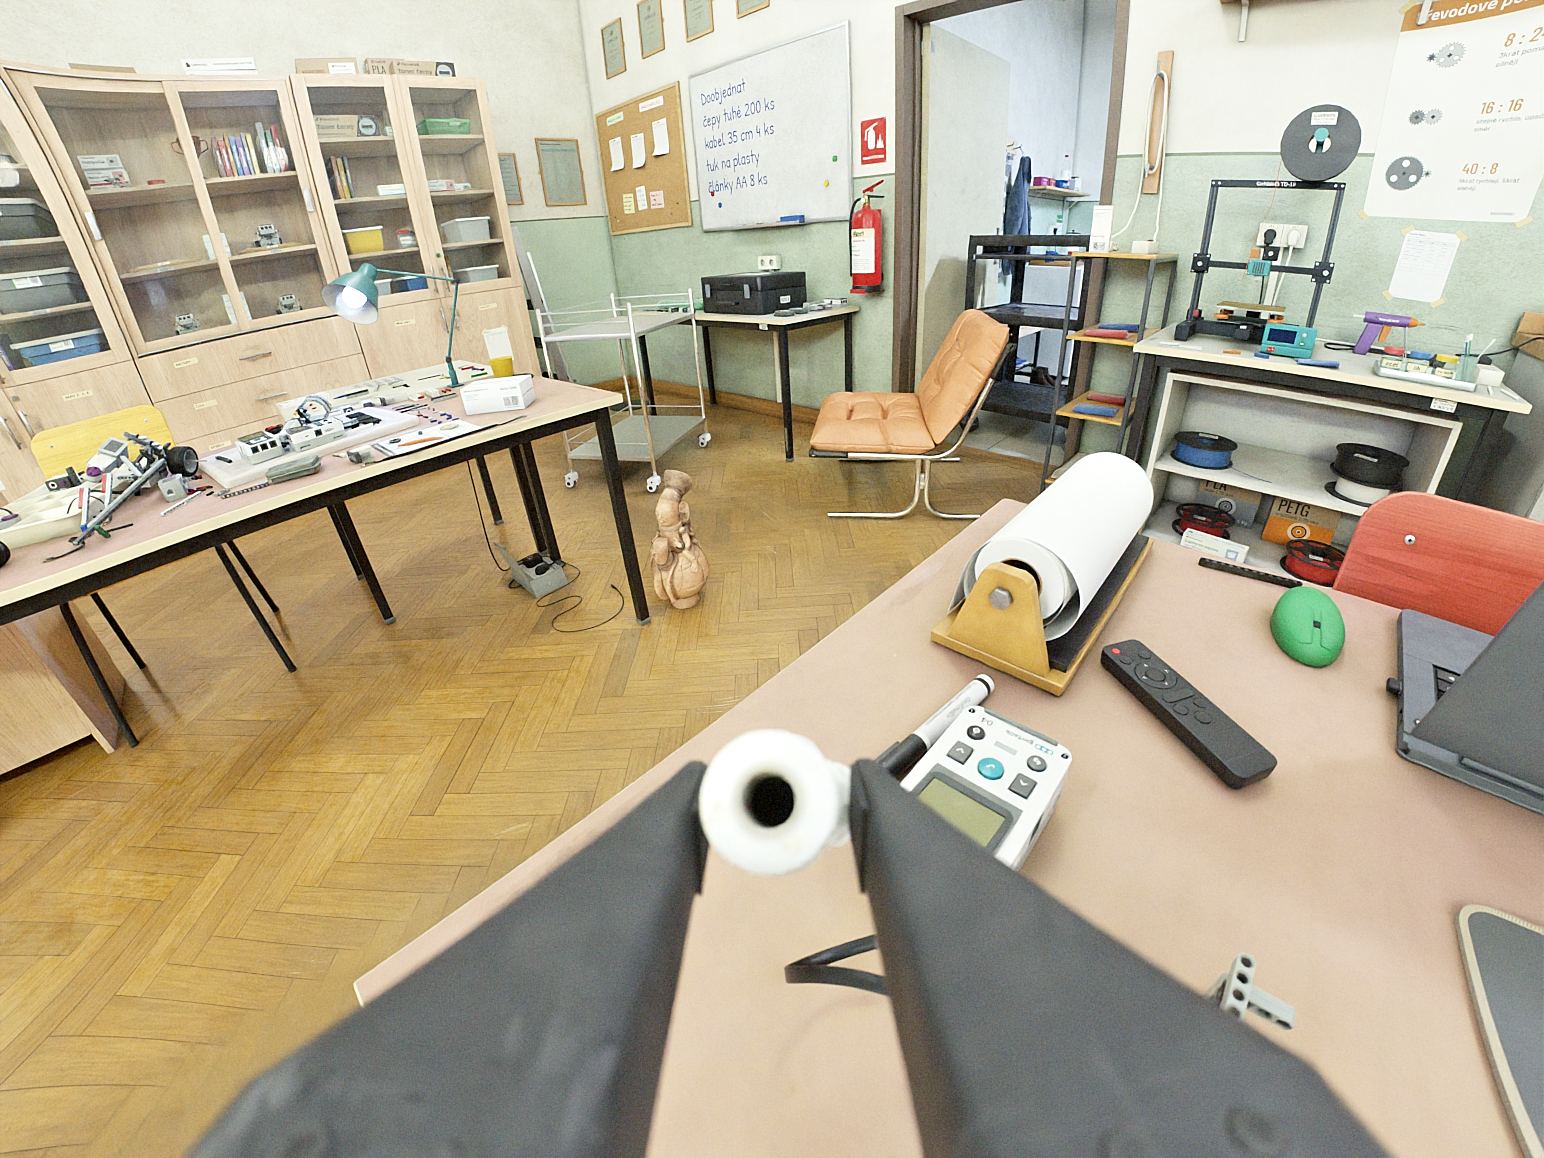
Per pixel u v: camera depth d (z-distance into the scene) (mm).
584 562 2133
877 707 444
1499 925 241
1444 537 479
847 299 3023
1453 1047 205
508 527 2443
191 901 945
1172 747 386
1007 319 2827
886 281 2824
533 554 2037
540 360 4133
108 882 963
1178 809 342
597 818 364
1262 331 1599
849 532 2239
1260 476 1670
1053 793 307
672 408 4056
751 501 2547
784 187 2989
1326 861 295
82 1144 625
